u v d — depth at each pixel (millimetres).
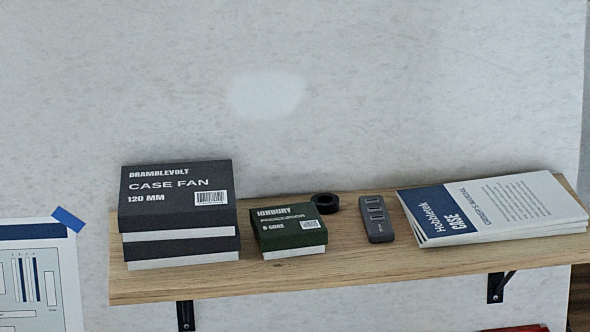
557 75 1728
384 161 1754
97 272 1778
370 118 1725
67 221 1739
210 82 1680
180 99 1685
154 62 1660
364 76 1699
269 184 1750
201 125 1703
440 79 1713
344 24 1666
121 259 1615
